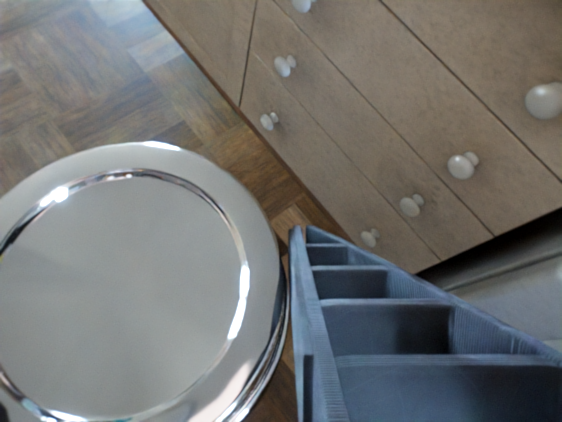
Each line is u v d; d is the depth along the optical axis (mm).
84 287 79
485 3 478
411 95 639
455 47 537
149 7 1351
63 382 72
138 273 81
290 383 376
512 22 467
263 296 78
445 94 590
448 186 693
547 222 703
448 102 594
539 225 721
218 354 75
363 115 752
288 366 381
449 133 624
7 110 420
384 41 621
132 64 464
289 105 927
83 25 471
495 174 601
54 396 71
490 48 503
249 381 72
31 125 418
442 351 54
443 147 648
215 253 83
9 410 68
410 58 602
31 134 415
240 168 442
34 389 72
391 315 53
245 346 74
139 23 485
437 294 56
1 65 436
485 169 610
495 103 538
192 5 1026
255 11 837
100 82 449
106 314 77
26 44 450
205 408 69
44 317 77
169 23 1176
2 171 397
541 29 448
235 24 912
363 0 609
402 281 64
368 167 829
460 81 563
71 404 71
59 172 87
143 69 464
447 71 567
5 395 69
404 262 925
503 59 498
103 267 81
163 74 467
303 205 440
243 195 86
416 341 54
